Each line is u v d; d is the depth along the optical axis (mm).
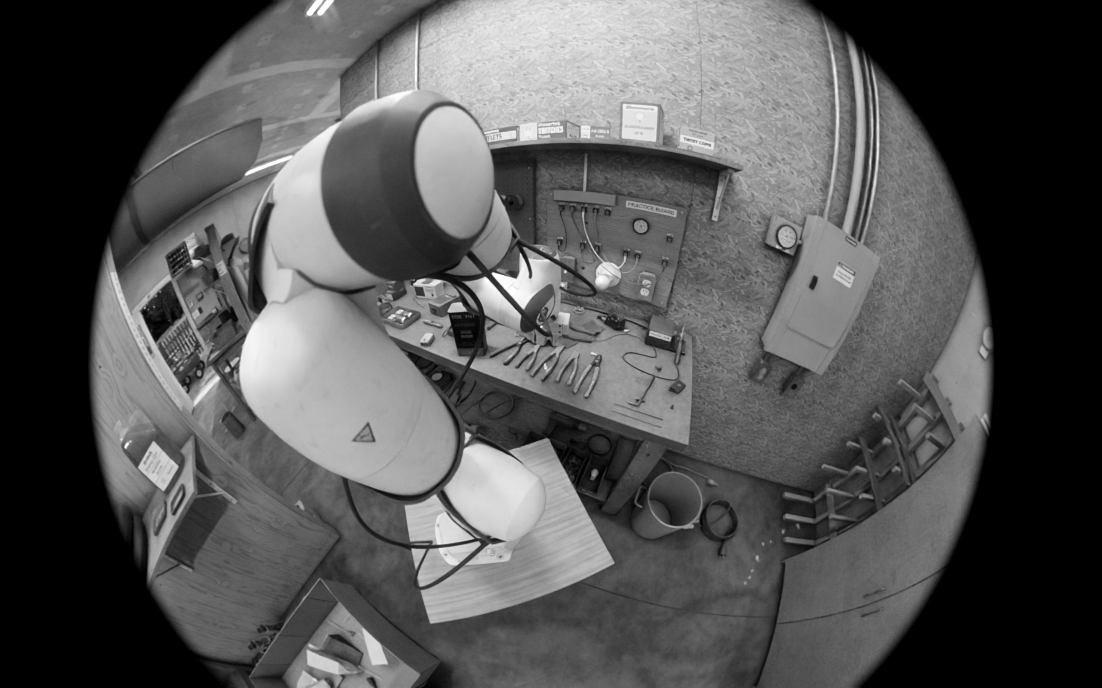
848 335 578
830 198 360
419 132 60
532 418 1598
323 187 57
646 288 961
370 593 821
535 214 1034
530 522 259
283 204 62
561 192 890
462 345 892
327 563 875
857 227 334
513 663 646
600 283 957
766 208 572
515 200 954
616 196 824
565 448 1350
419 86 716
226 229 1482
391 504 1268
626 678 540
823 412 818
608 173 794
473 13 351
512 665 636
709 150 486
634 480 948
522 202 986
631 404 752
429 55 563
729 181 594
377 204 66
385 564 977
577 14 314
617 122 639
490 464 282
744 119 404
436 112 62
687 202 728
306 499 1155
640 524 1097
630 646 686
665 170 690
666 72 414
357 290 146
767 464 1206
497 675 584
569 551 499
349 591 596
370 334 127
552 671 612
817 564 506
